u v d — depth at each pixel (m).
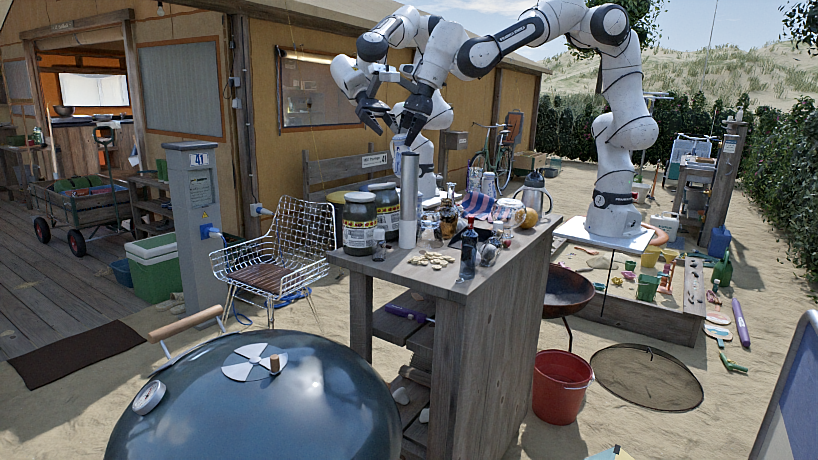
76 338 2.498
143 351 2.435
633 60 1.225
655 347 2.683
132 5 3.773
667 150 9.879
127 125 7.061
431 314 1.345
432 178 1.815
